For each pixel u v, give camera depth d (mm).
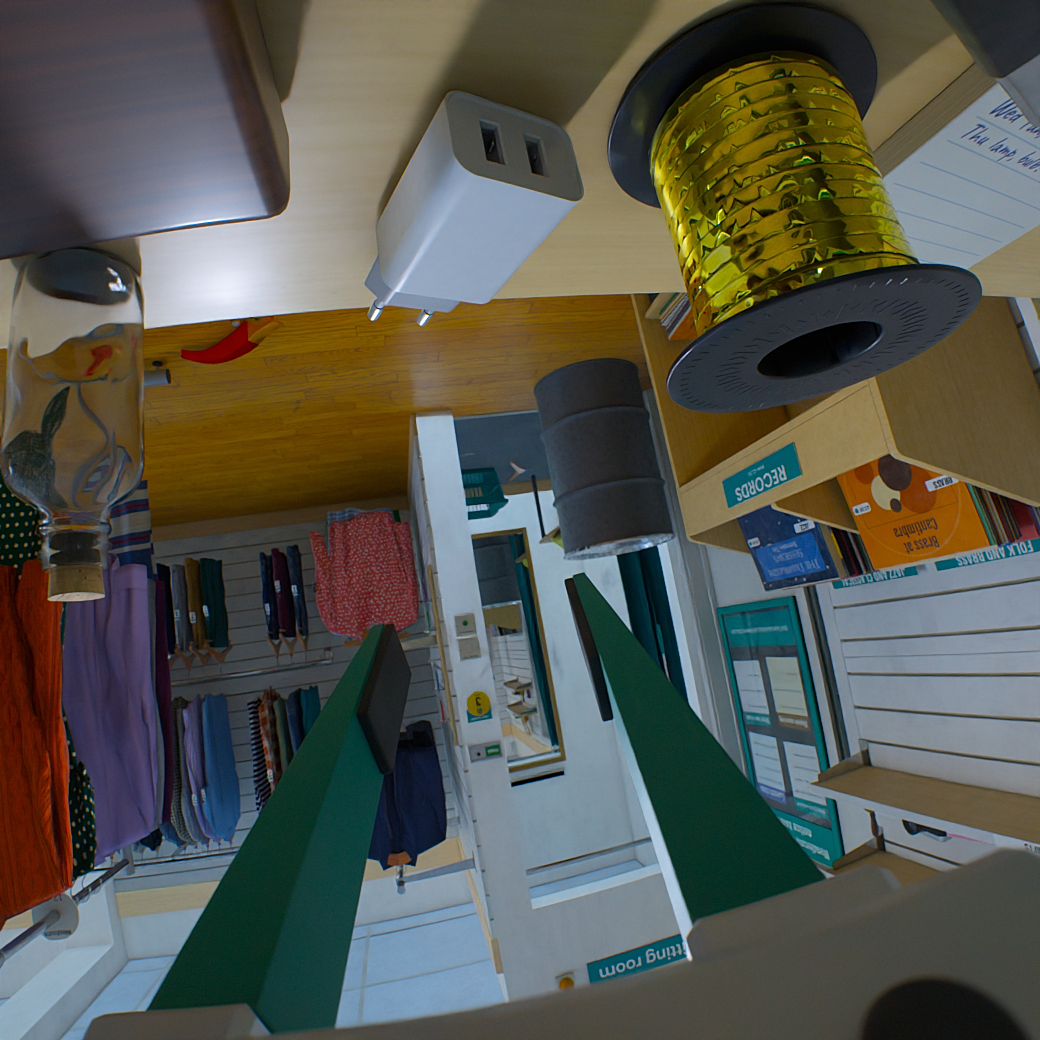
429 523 2567
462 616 2495
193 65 89
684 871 54
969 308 133
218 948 56
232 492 3287
